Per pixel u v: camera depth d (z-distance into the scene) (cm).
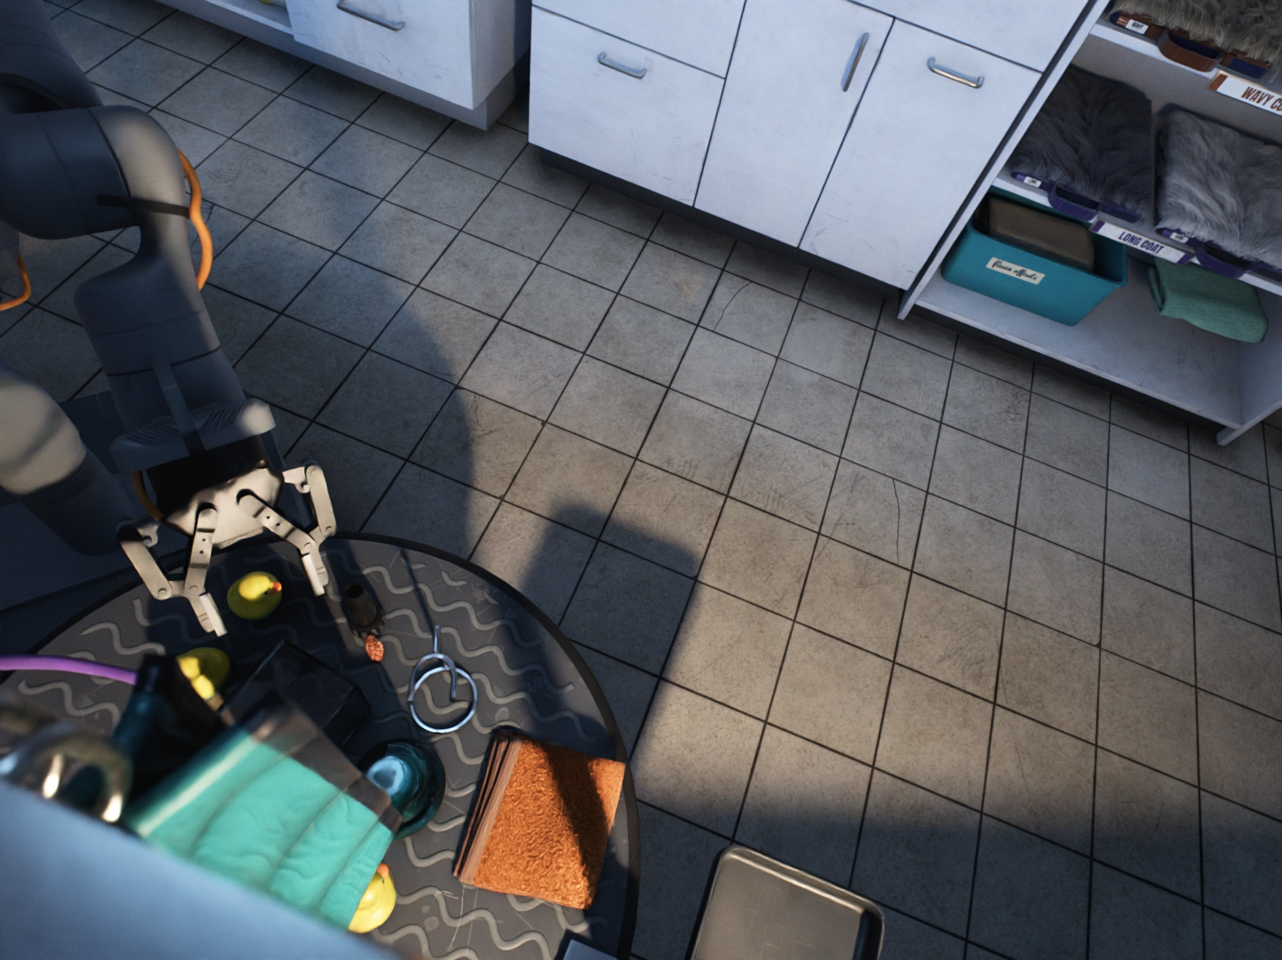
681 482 161.1
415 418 158.2
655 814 127.5
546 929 64.0
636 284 187.6
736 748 135.2
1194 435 193.2
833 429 175.0
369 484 149.1
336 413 155.7
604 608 144.3
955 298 192.3
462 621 75.9
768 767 134.5
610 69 168.5
